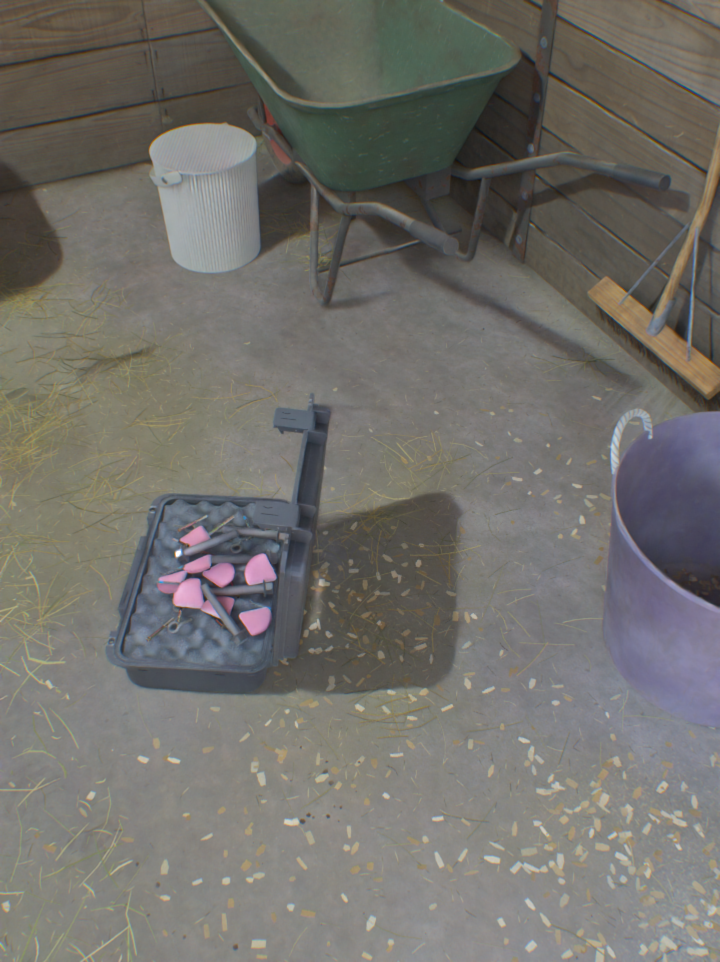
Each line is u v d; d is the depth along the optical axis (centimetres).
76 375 257.0
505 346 265.2
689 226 221.5
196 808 170.4
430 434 239.8
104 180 333.3
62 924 156.4
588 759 176.7
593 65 233.9
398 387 252.9
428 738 179.9
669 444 186.4
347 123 233.3
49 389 253.0
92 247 302.5
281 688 187.8
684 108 211.4
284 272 291.9
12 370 258.7
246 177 276.8
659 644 169.0
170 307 279.2
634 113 226.3
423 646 194.4
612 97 231.4
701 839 165.9
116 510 221.6
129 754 177.9
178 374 257.2
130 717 183.4
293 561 160.3
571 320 273.7
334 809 170.1
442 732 180.8
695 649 162.6
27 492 226.1
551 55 247.2
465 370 257.8
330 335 269.2
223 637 186.3
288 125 254.8
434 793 172.2
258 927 155.9
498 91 273.8
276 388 252.8
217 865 163.1
